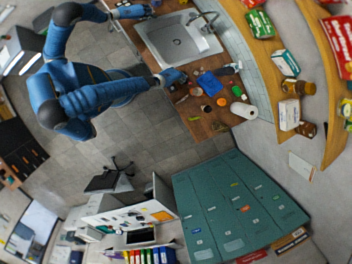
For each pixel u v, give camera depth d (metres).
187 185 2.036
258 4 0.292
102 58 1.502
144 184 2.501
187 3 0.674
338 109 0.250
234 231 1.079
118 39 1.415
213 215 1.380
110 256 1.343
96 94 0.369
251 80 0.912
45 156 1.858
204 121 1.140
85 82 0.674
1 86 1.147
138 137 2.078
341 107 0.236
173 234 1.740
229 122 1.175
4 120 1.247
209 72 0.957
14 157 1.210
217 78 0.996
